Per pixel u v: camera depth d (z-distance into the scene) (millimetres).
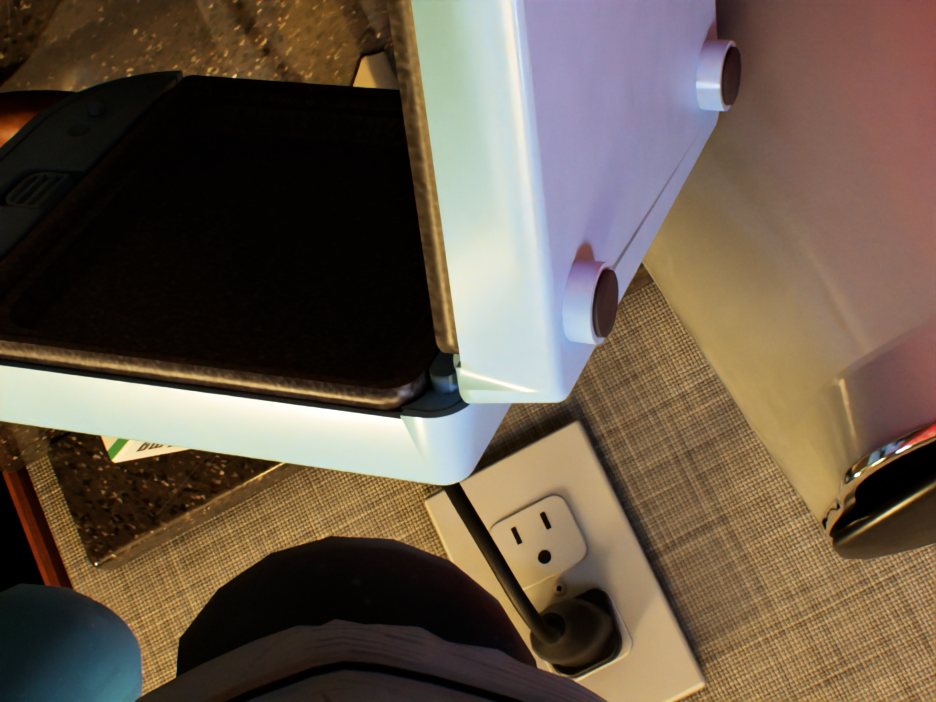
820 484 527
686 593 780
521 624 787
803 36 508
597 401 805
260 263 501
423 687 86
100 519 835
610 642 768
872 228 499
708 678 771
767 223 511
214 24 604
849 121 503
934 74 502
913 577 756
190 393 454
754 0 513
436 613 97
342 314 477
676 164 481
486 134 387
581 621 744
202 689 89
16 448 841
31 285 493
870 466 483
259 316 481
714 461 787
